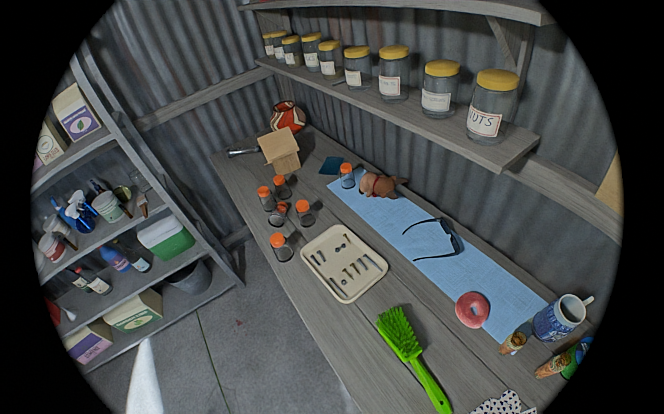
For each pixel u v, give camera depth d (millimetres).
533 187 568
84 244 1100
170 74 1221
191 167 1555
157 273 1420
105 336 1517
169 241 1406
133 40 1045
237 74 1400
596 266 539
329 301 748
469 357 579
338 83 828
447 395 534
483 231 846
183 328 1705
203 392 1395
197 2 1112
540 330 539
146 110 1259
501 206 738
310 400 1299
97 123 984
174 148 1446
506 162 451
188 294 1757
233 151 1374
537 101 506
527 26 398
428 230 855
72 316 1261
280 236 821
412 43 707
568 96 437
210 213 1811
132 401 1377
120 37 1008
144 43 1089
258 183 1203
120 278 1439
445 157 836
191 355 1563
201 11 1144
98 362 1466
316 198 1062
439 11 580
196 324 1713
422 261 782
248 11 1256
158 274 1413
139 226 1367
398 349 582
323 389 1329
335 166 1179
